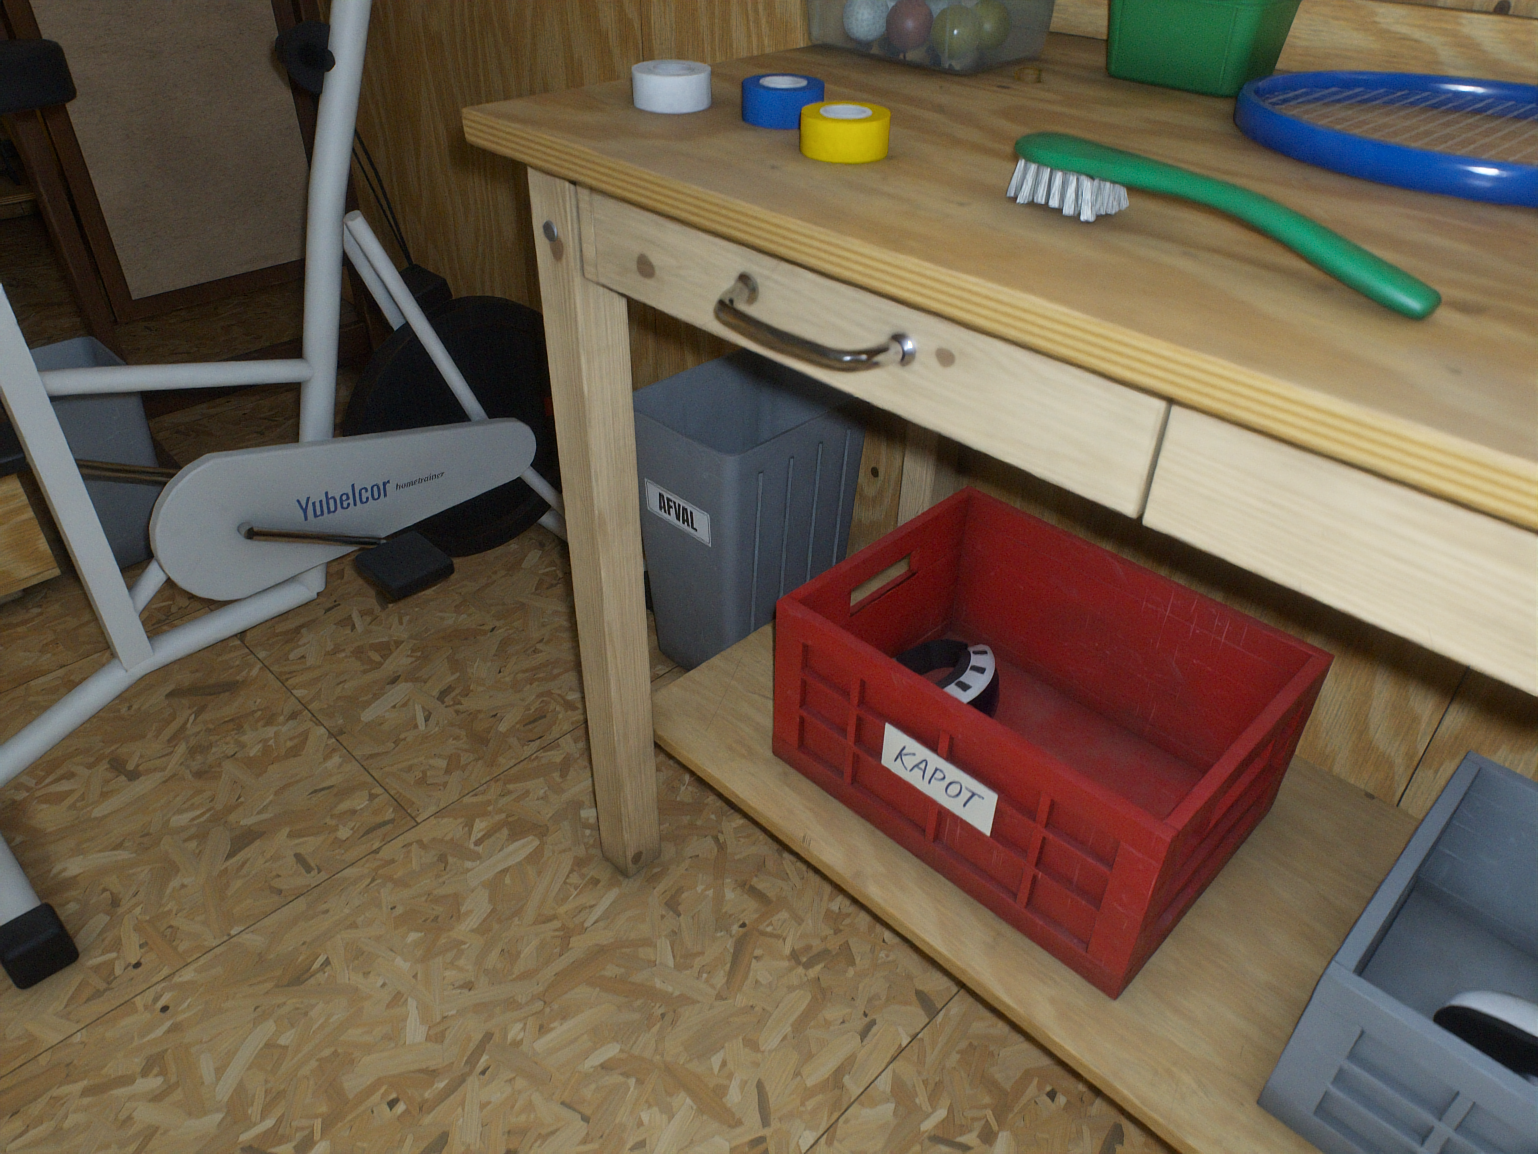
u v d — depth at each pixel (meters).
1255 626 0.997
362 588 1.675
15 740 1.266
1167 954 0.945
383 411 1.411
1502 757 1.084
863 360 0.617
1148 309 0.508
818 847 1.032
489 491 1.608
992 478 1.398
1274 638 0.987
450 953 1.160
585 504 0.958
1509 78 0.844
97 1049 1.067
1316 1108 0.799
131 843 1.270
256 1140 0.999
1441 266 0.562
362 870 1.245
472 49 1.812
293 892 1.219
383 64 2.028
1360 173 0.682
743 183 0.655
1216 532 0.540
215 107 1.754
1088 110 0.822
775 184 0.655
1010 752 0.872
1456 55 0.862
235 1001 1.110
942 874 1.005
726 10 1.393
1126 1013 0.899
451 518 1.579
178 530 1.214
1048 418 0.580
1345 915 0.983
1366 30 0.897
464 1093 1.038
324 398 1.342
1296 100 0.845
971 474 1.421
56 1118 1.013
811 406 1.471
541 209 0.821
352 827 1.295
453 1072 1.054
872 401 0.667
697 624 1.447
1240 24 0.821
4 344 1.079
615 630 1.038
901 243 0.575
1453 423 0.421
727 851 1.277
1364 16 0.894
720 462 1.241
